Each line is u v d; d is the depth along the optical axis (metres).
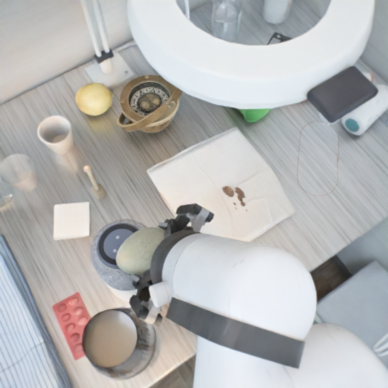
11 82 0.827
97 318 0.530
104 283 0.703
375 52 0.880
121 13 0.848
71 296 0.694
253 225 0.724
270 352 0.266
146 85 0.785
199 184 0.756
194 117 0.833
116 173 0.784
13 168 0.786
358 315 1.173
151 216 0.751
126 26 0.884
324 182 0.780
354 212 0.757
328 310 1.178
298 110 0.842
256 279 0.268
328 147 0.809
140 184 0.775
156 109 0.765
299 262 0.286
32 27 0.754
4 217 0.748
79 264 0.716
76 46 0.849
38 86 0.876
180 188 0.752
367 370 0.297
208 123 0.828
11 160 0.793
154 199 0.764
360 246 1.360
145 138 0.814
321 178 0.783
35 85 0.869
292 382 0.281
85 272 0.710
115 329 0.525
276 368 0.280
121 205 0.759
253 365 0.268
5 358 0.639
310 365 0.290
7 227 0.741
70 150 0.801
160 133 0.818
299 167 0.792
